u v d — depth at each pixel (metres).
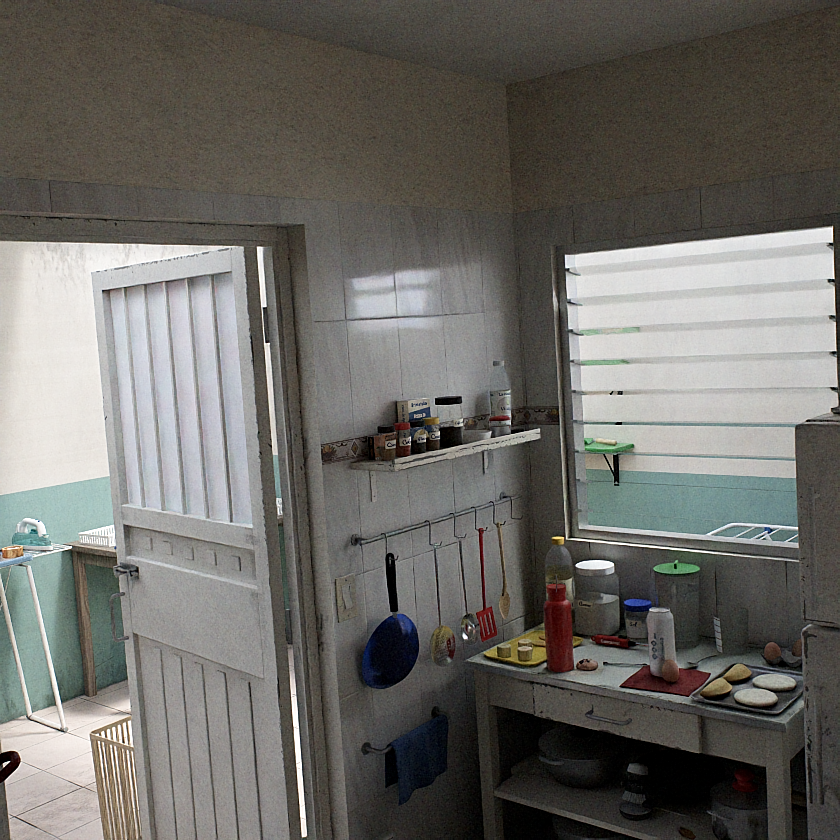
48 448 5.207
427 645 2.900
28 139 1.970
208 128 2.299
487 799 2.925
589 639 3.011
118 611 5.526
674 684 2.602
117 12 2.118
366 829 2.711
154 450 3.036
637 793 2.686
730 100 2.735
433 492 2.916
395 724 2.798
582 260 4.545
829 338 3.908
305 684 2.634
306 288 2.545
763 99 2.680
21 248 5.089
